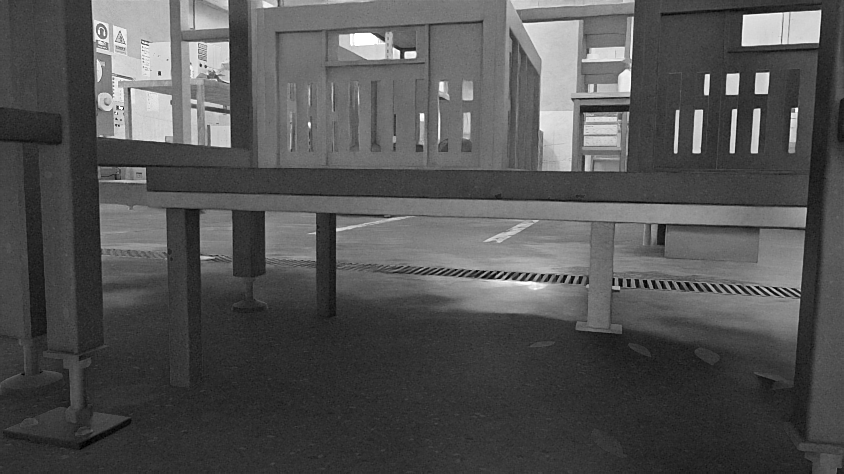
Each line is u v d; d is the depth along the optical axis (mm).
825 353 445
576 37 12428
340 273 1743
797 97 939
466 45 692
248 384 817
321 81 743
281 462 598
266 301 1349
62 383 799
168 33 7905
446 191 662
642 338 1079
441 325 1154
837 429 447
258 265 1242
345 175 694
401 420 704
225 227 3163
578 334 1101
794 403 482
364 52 13742
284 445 635
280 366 895
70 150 628
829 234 438
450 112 704
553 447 639
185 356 796
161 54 4505
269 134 759
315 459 605
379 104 1122
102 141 858
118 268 1780
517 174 638
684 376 875
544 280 1683
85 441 623
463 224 3568
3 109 563
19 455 605
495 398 778
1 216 750
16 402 743
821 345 445
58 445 624
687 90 642
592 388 820
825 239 439
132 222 3396
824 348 445
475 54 690
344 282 1599
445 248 2377
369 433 668
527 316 1238
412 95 714
